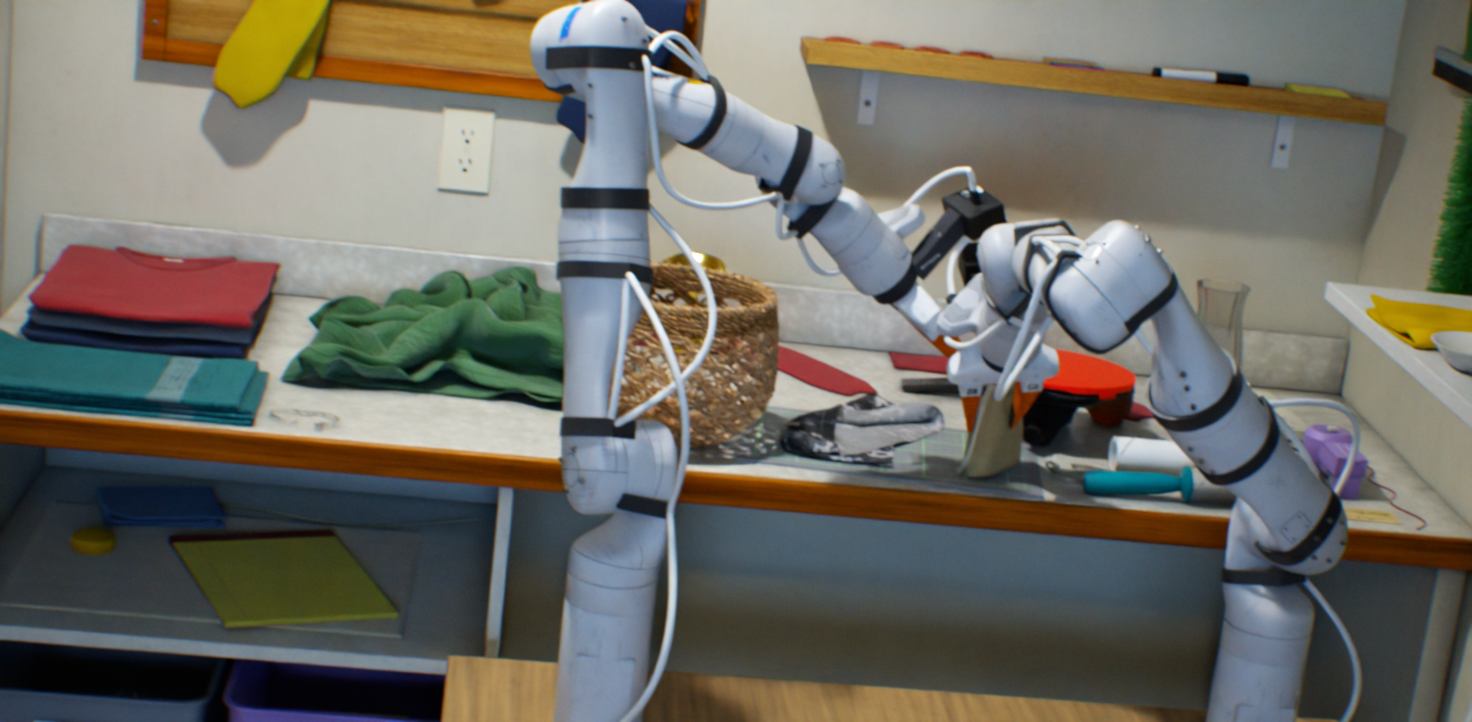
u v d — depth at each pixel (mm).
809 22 3477
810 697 2837
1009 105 3532
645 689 2675
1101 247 2398
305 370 3087
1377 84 3571
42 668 3440
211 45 3389
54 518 3322
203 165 3455
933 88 3516
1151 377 2538
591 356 2563
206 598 3117
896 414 3224
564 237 2579
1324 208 3612
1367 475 3282
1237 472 2561
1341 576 3468
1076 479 3092
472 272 3507
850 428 3146
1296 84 3537
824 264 3569
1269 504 2602
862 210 2846
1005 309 2763
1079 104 3541
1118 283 2385
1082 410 3419
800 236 2855
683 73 3456
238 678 3152
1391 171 3541
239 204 3473
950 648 3739
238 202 3472
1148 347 2560
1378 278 3554
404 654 3036
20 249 3462
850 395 3345
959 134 3537
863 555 3689
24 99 3410
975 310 2876
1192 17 3522
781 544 3673
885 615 3716
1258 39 3539
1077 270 2398
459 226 3508
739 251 3553
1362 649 3357
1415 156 3449
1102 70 3435
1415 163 3447
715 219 3538
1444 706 3159
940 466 3083
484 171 3486
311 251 3479
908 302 2908
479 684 2759
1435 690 3153
